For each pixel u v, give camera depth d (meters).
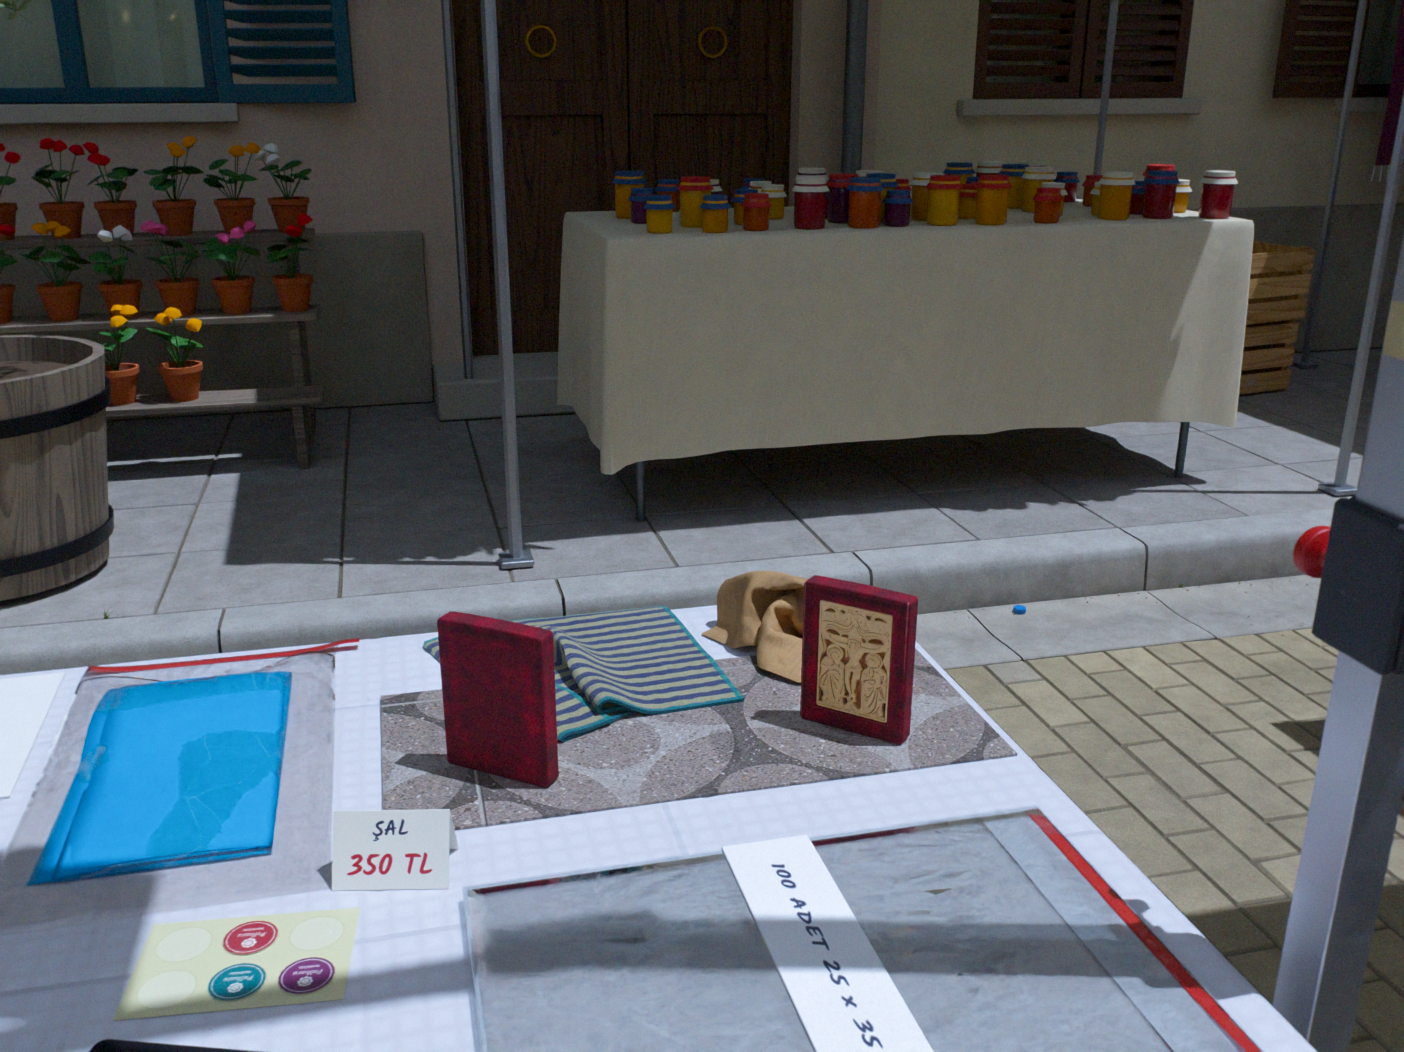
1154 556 3.220
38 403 2.728
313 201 4.332
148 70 4.264
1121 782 2.353
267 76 4.161
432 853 0.813
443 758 0.962
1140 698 2.672
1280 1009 0.752
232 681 1.049
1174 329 3.499
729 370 3.239
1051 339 3.431
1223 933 1.936
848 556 3.133
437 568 3.064
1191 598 3.191
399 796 0.911
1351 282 5.387
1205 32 4.902
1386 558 0.628
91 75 4.239
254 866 0.835
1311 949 0.721
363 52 4.219
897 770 0.947
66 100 4.138
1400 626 0.630
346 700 1.059
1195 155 5.061
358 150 4.314
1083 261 3.377
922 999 0.697
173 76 4.285
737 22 4.589
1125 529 3.320
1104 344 3.460
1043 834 0.849
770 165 4.767
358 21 4.185
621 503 3.530
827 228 3.296
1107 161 4.979
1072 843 0.859
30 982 0.728
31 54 4.170
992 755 0.966
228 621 2.763
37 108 4.002
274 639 2.740
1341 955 0.714
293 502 3.540
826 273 3.218
